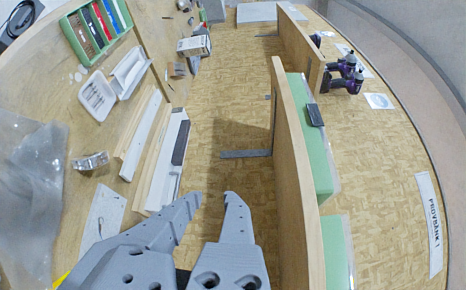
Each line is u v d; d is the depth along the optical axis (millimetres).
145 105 471
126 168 365
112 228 319
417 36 962
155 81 561
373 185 477
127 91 381
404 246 336
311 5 2922
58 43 199
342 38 1089
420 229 341
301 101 362
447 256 210
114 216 332
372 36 1799
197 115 776
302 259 194
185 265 437
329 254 196
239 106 771
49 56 186
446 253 221
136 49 408
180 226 89
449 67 633
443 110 854
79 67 261
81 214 257
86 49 258
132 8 397
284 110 317
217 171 602
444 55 652
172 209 89
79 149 271
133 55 397
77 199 254
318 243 181
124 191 393
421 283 223
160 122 579
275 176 523
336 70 728
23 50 126
